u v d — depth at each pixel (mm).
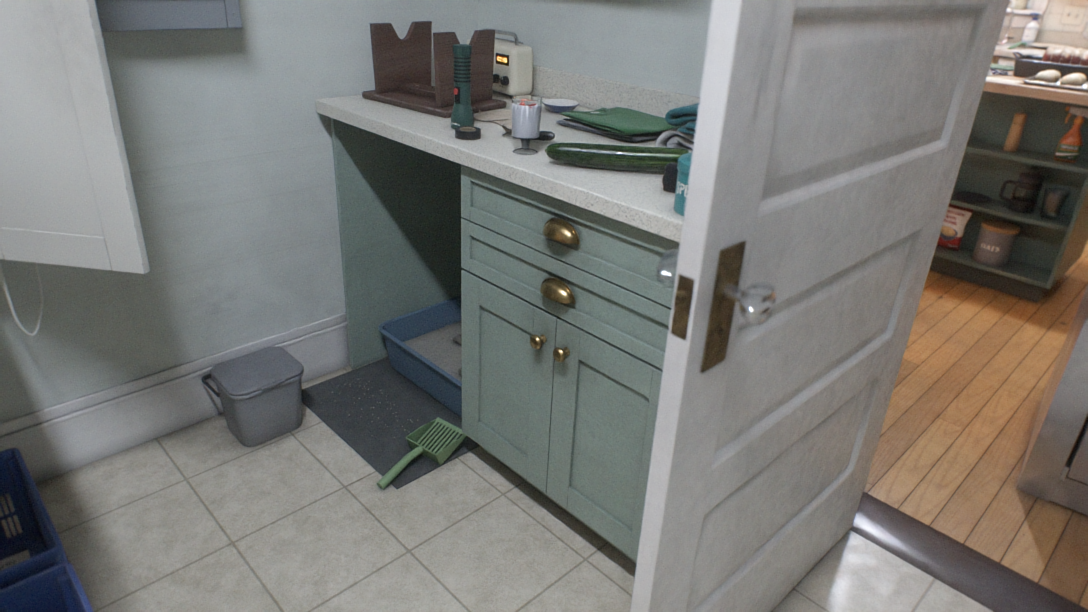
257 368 2027
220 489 1859
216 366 2026
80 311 1801
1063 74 3068
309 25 1968
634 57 1942
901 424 2267
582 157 1465
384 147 2211
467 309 1780
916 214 1340
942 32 1139
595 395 1526
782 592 1583
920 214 1356
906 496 1956
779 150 903
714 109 784
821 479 1510
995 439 2217
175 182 1858
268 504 1817
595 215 1375
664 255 1287
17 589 1250
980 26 1240
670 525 1045
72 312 1788
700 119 801
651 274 1321
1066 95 2844
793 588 1648
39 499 1440
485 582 1623
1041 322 2991
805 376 1236
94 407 1885
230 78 1868
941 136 1320
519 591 1605
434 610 1548
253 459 1973
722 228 858
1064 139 2971
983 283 3309
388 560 1669
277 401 2013
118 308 1863
